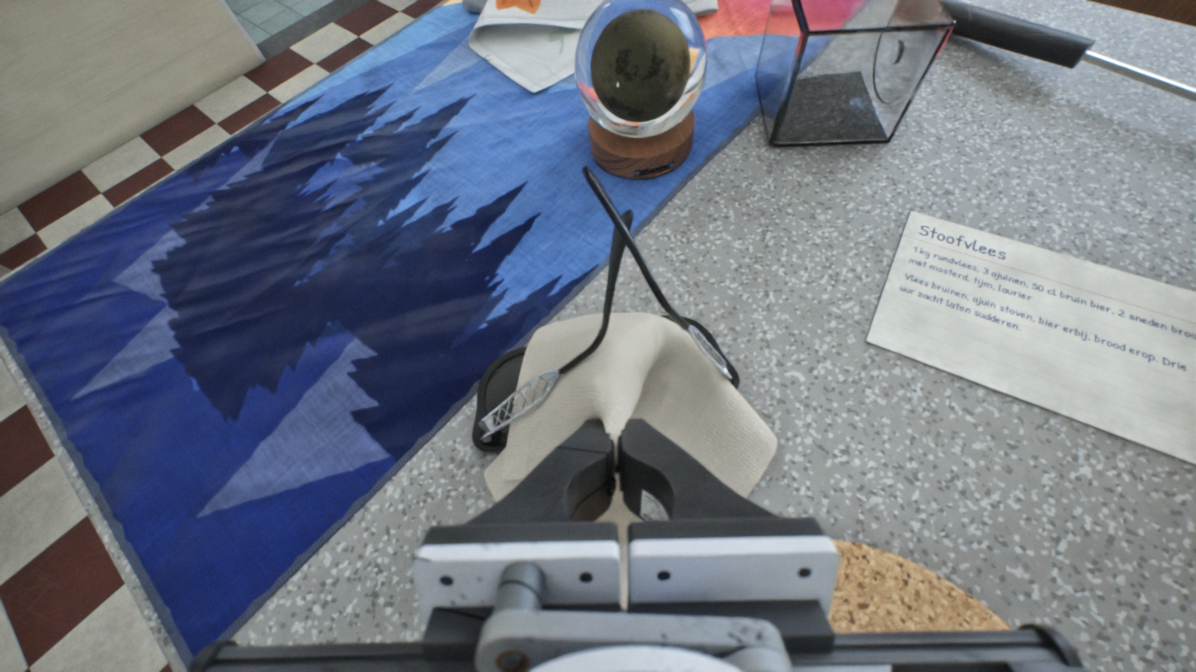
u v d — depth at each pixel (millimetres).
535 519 124
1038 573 204
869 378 251
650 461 148
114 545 243
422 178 349
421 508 238
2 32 1374
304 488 247
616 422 167
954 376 248
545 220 320
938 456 230
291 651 103
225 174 369
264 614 222
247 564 232
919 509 220
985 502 219
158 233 344
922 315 264
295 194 352
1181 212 283
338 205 343
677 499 130
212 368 286
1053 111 329
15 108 1466
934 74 357
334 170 361
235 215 347
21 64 1430
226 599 225
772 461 235
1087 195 294
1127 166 302
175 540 240
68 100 1537
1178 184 292
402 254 316
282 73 1818
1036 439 230
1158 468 220
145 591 230
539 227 318
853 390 248
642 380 197
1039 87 341
